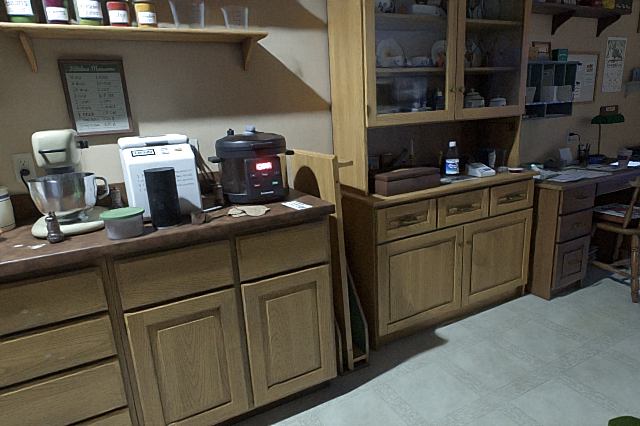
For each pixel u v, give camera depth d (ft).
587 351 6.748
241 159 5.310
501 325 7.663
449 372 6.422
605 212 8.727
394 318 7.031
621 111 11.544
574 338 7.127
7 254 3.939
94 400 4.363
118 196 5.514
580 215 8.271
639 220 8.086
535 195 8.341
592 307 8.120
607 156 11.665
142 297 4.384
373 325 6.990
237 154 5.289
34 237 4.476
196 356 4.813
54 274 3.972
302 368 5.574
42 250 4.001
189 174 4.925
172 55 5.894
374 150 7.788
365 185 6.621
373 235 6.530
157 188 4.395
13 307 3.847
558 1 9.444
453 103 7.064
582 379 6.096
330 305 5.587
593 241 10.352
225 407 5.129
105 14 5.420
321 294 5.473
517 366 6.473
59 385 4.171
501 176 7.698
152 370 4.595
